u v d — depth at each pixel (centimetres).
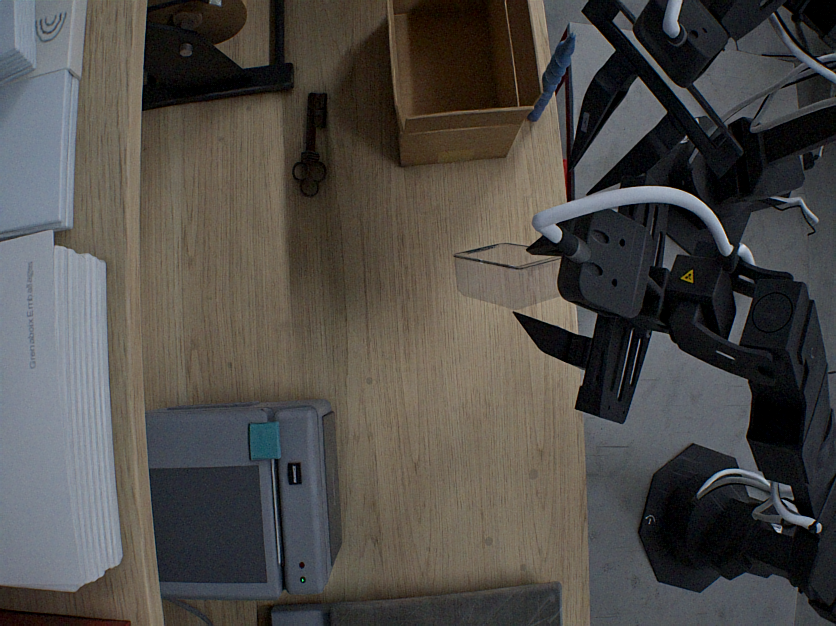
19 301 25.1
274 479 59.7
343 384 76.5
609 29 39.4
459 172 78.1
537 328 43.8
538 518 75.5
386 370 76.6
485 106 77.8
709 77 91.5
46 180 29.8
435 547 75.3
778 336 29.9
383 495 75.7
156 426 59.3
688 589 85.7
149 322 77.0
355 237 77.6
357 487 75.8
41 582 24.5
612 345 37.6
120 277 31.0
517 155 78.3
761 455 34.4
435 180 78.1
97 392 28.9
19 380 24.8
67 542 24.6
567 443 76.1
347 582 75.1
